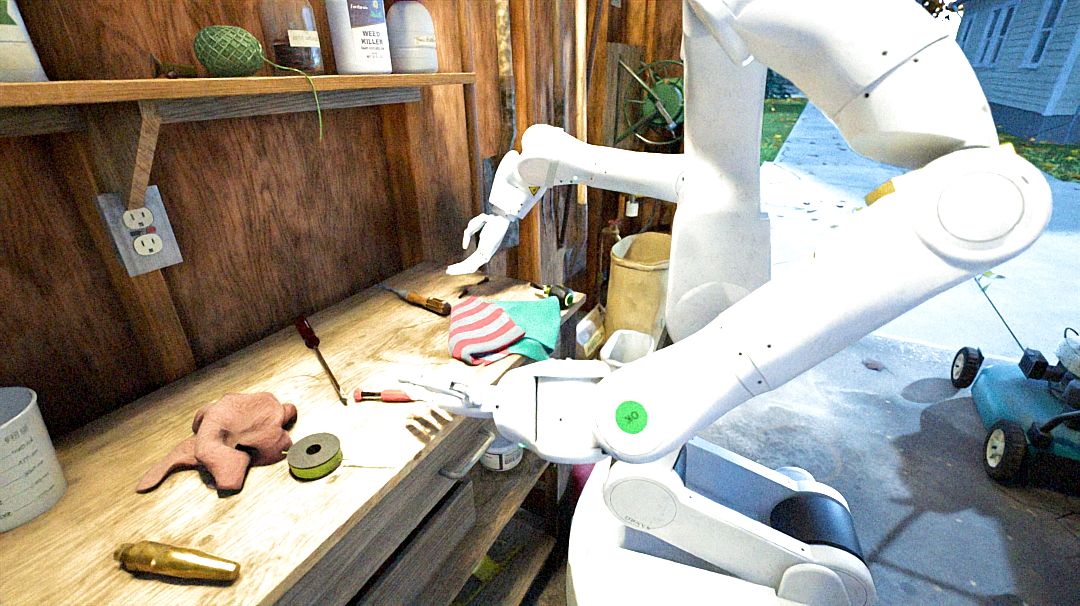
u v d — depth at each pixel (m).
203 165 0.827
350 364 0.805
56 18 0.575
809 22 0.386
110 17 0.683
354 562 0.571
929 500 1.531
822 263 0.388
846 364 2.231
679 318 0.741
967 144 0.350
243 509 0.540
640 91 2.398
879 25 0.364
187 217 0.822
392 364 0.803
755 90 0.614
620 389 0.424
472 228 1.054
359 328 0.918
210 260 0.869
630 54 2.178
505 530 1.292
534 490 1.494
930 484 1.589
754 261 0.671
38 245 0.666
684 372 0.410
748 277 0.683
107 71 0.692
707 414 0.405
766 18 0.402
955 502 1.523
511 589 1.145
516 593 1.136
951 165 0.349
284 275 1.004
